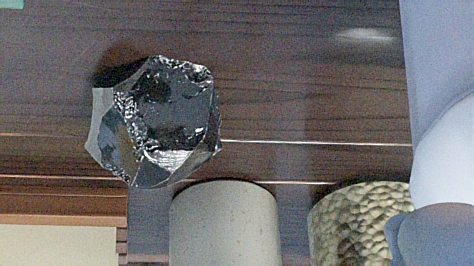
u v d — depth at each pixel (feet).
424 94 1.216
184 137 1.634
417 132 1.228
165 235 2.093
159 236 2.096
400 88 1.712
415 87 1.252
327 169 1.909
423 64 1.241
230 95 1.714
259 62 1.645
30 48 1.598
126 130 1.623
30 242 1.891
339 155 1.872
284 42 1.606
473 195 1.103
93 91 1.636
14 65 1.631
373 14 1.558
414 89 1.259
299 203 2.006
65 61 1.627
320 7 1.542
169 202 1.988
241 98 1.722
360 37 1.601
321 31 1.587
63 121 1.759
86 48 1.603
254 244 1.838
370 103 1.744
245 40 1.600
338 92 1.716
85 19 1.547
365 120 1.784
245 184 1.914
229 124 1.782
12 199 1.898
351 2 1.534
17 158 1.848
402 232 0.373
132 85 1.608
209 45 1.607
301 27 1.578
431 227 0.367
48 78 1.661
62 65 1.635
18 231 1.903
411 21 1.311
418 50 1.266
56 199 1.907
